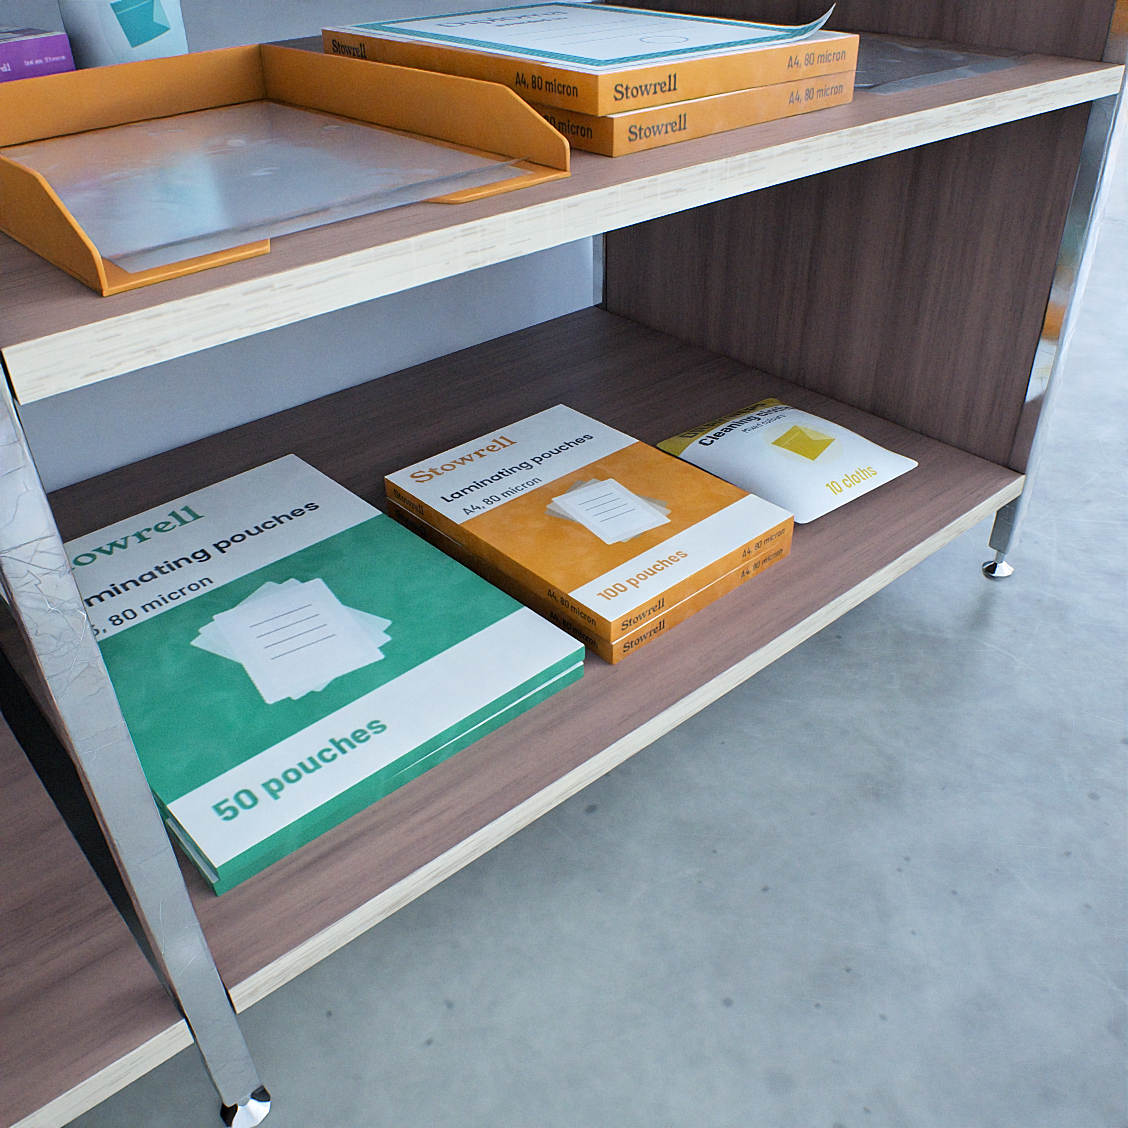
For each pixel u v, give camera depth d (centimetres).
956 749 90.9
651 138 58.0
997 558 112.1
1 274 43.1
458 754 73.7
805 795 87.0
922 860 80.9
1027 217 94.5
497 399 121.5
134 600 85.2
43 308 39.4
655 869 81.0
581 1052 68.5
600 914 77.6
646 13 76.1
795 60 63.0
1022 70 79.8
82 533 99.2
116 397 109.1
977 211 98.0
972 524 100.5
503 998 71.9
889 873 80.0
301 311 43.3
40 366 37.2
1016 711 94.7
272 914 62.6
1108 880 78.7
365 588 85.9
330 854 66.4
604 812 86.0
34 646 41.6
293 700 74.6
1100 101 85.1
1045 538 118.3
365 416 118.6
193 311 40.2
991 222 97.4
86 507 103.3
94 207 50.3
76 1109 54.0
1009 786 87.1
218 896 63.7
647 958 74.4
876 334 112.5
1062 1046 67.6
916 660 101.0
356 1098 66.1
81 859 66.3
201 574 88.1
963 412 108.0
